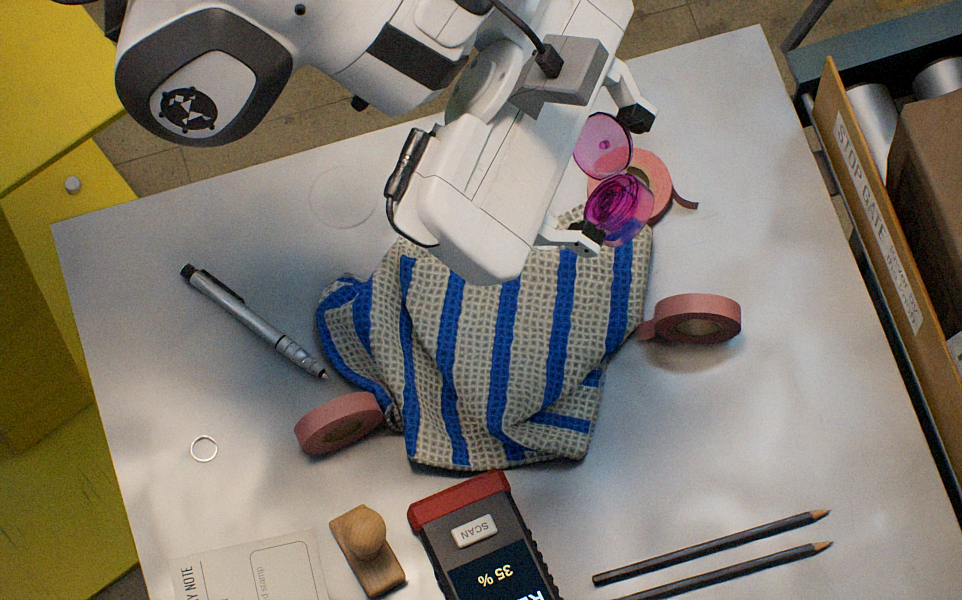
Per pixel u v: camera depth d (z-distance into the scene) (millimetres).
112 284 1776
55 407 2519
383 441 1729
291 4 1298
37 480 2546
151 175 2689
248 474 1721
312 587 1689
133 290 1774
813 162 1807
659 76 1835
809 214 1791
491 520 1678
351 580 1692
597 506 1710
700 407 1736
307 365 1739
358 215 1795
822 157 1886
